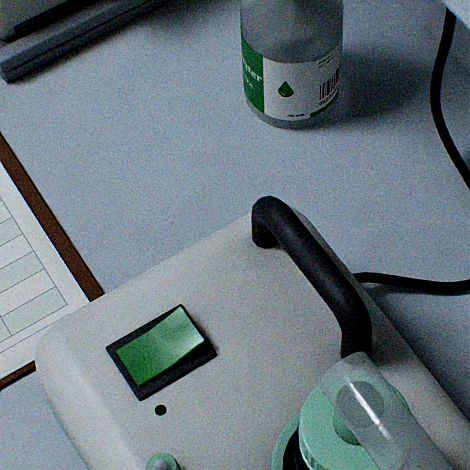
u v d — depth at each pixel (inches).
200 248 21.60
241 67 28.28
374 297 24.82
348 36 28.68
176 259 21.53
